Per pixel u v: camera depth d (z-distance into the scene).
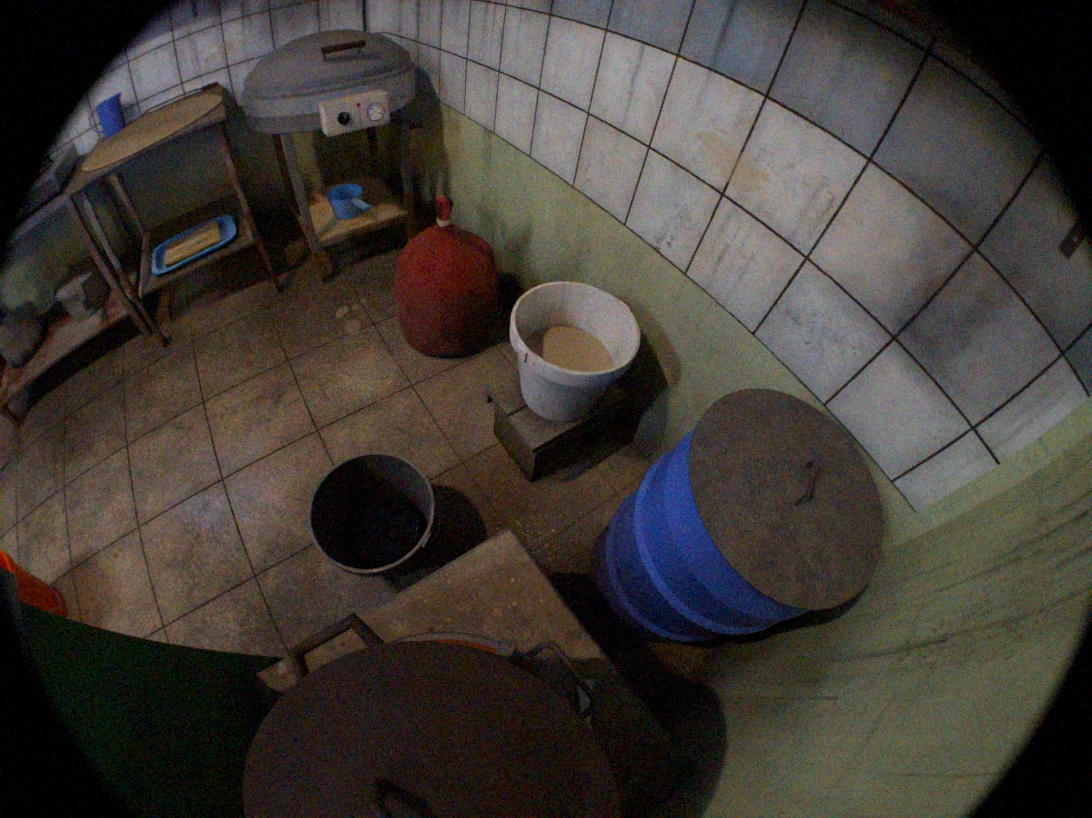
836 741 0.359
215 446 1.078
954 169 0.343
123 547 0.854
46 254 0.910
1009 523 0.385
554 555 1.093
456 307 1.166
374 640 0.265
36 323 0.897
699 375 0.963
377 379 1.296
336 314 1.415
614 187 0.875
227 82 1.048
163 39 0.705
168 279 1.096
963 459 0.504
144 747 0.226
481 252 1.139
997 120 0.248
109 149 0.711
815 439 0.625
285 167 1.329
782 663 0.657
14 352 0.809
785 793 0.339
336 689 0.213
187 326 1.287
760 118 0.538
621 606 0.888
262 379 1.226
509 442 1.171
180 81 0.902
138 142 0.720
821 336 0.655
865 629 0.532
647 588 0.734
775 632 0.809
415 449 1.190
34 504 0.800
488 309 1.279
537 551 1.092
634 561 0.758
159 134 0.741
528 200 1.167
